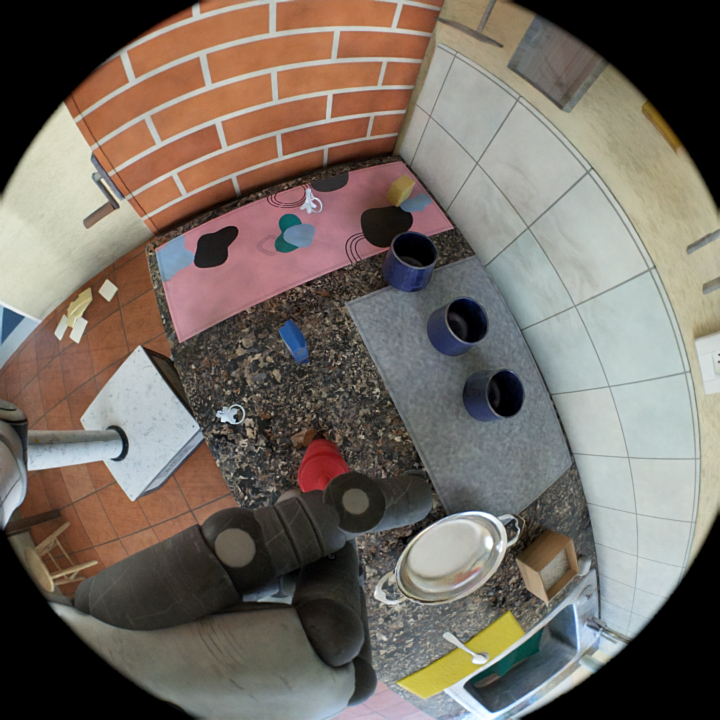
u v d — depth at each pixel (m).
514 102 0.249
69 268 1.042
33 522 0.648
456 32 0.218
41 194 0.537
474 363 0.471
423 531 0.365
